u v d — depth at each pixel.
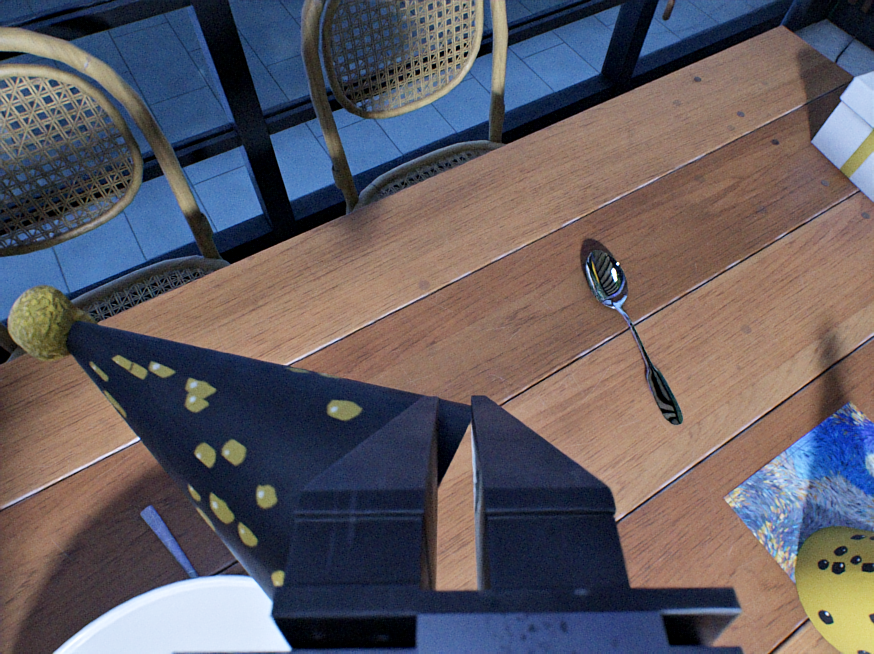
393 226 0.678
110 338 0.226
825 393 0.593
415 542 0.106
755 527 0.522
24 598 0.471
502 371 0.590
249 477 0.193
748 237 0.692
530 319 0.623
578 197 0.713
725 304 0.643
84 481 0.519
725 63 0.858
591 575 0.102
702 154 0.760
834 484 0.545
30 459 0.527
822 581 0.477
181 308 0.612
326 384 0.218
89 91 0.759
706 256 0.675
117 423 0.547
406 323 0.614
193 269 0.999
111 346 0.224
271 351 0.591
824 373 0.605
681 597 0.095
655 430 0.565
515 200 0.706
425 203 0.698
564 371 0.593
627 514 0.533
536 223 0.690
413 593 0.096
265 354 0.589
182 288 0.624
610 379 0.591
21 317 0.223
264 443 0.196
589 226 0.691
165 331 0.597
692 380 0.594
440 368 0.589
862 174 0.729
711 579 0.499
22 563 0.483
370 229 0.675
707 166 0.749
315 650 0.095
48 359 0.228
